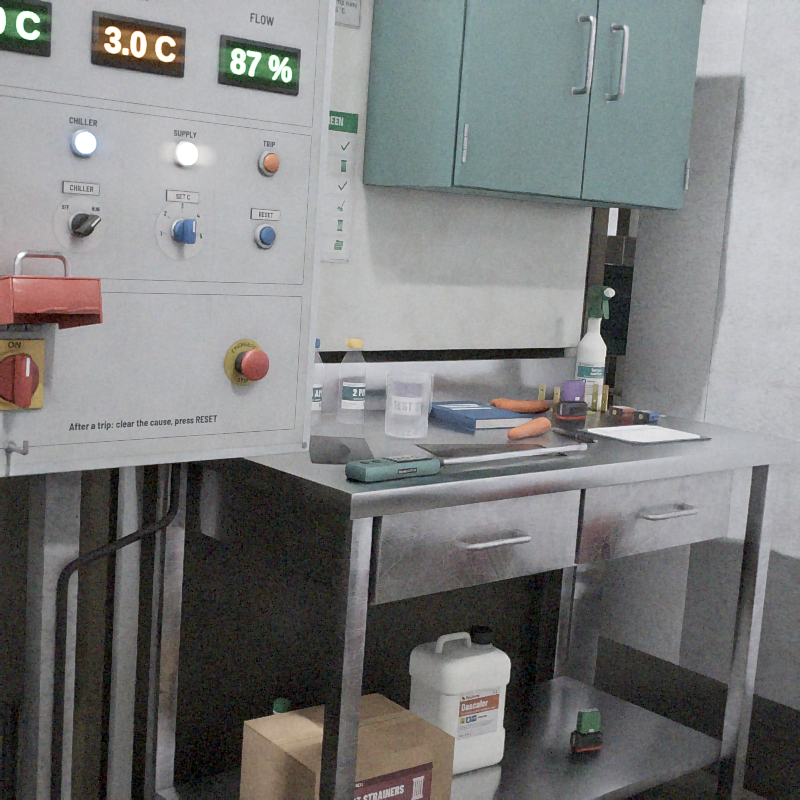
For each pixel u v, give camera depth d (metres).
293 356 1.586
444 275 2.653
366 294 2.517
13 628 2.157
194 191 1.453
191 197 1.450
